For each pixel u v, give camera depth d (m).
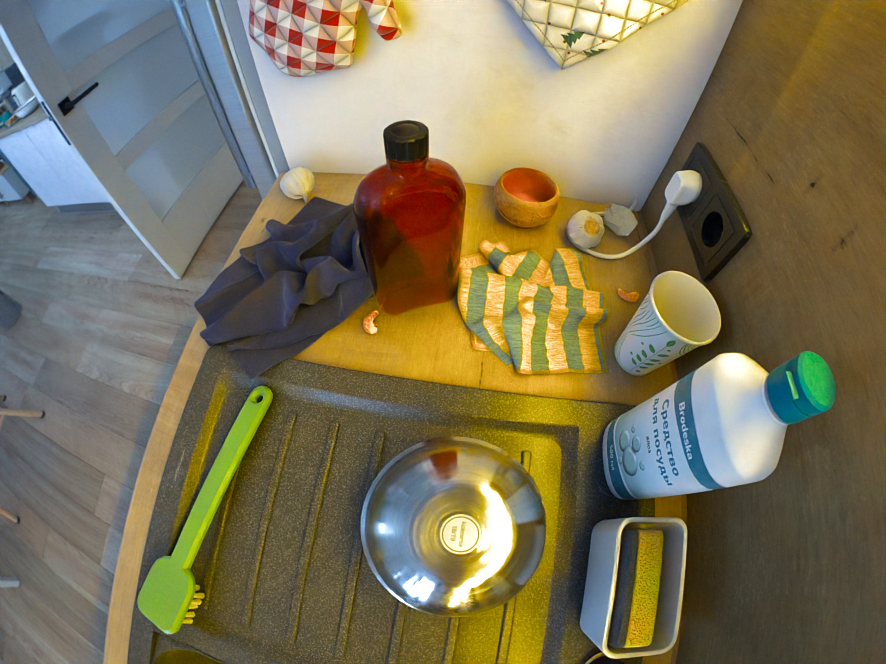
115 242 1.671
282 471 0.306
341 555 0.270
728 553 0.203
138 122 1.042
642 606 0.182
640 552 0.203
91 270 1.561
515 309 0.381
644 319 0.298
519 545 0.209
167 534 0.252
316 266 0.364
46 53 0.524
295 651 0.218
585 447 0.313
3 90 0.955
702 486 0.173
